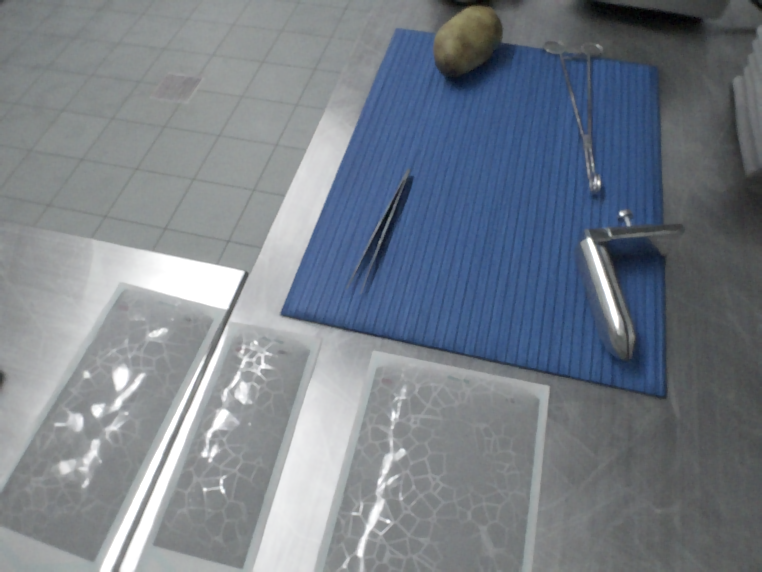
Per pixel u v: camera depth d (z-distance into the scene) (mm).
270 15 2263
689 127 581
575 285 475
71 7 2339
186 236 1660
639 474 393
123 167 1817
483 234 505
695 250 496
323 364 443
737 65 637
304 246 505
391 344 452
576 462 399
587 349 443
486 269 485
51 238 515
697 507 380
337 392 431
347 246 500
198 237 1657
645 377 429
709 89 614
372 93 610
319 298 472
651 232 456
